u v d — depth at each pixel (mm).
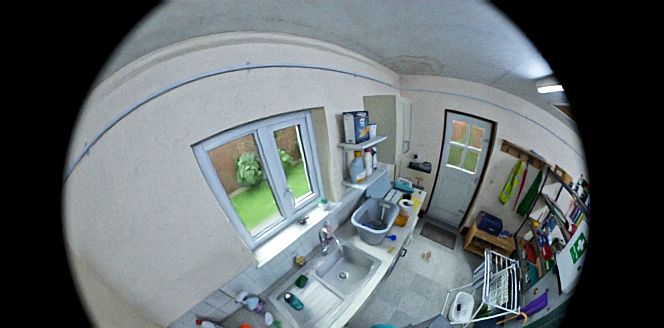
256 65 421
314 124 971
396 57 802
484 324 610
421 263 1778
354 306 802
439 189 2148
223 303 705
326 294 903
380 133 1157
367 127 962
